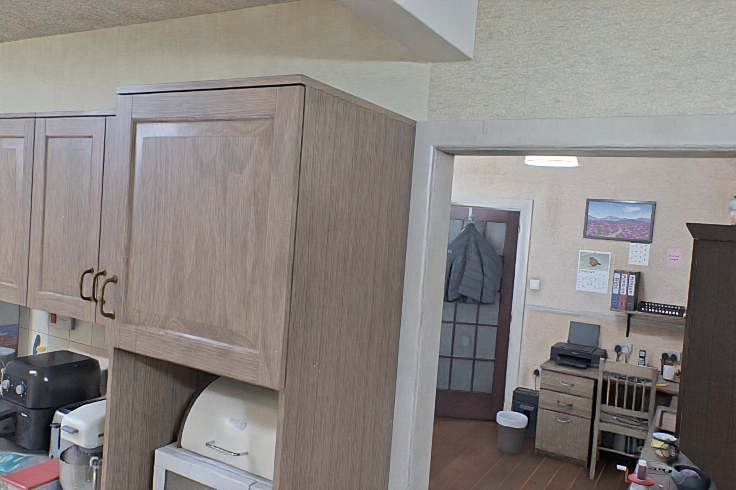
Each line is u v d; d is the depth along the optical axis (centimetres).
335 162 139.0
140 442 169.9
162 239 147.0
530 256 551.1
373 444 168.0
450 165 182.4
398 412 177.0
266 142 130.8
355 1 128.3
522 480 439.3
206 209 139.4
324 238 137.9
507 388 561.0
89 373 228.0
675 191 491.0
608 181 516.9
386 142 159.1
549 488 429.4
